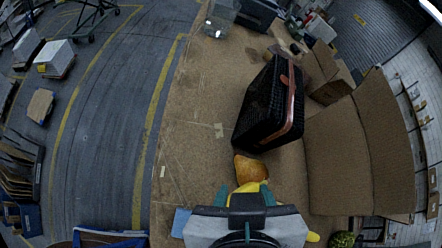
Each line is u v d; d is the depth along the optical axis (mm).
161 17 1713
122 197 802
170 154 283
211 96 376
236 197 119
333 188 285
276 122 214
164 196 244
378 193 157
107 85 1072
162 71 1351
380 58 1510
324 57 464
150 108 1164
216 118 355
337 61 559
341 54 2540
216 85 396
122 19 1452
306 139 421
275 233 87
